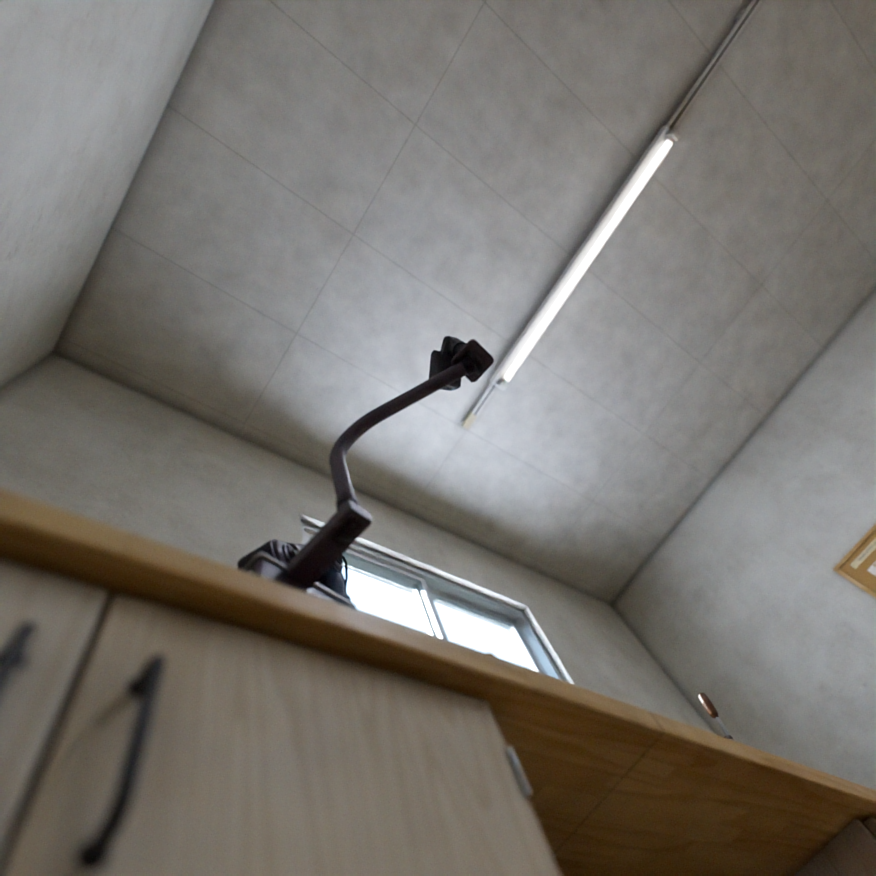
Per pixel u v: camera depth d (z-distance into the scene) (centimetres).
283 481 222.7
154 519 154.6
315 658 51.8
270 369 227.4
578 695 69.6
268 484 212.8
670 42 216.1
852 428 270.0
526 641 244.8
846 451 267.5
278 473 226.4
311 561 71.5
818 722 230.1
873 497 249.6
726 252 260.0
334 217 210.2
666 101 224.8
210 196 197.2
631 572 332.9
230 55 182.7
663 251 251.4
